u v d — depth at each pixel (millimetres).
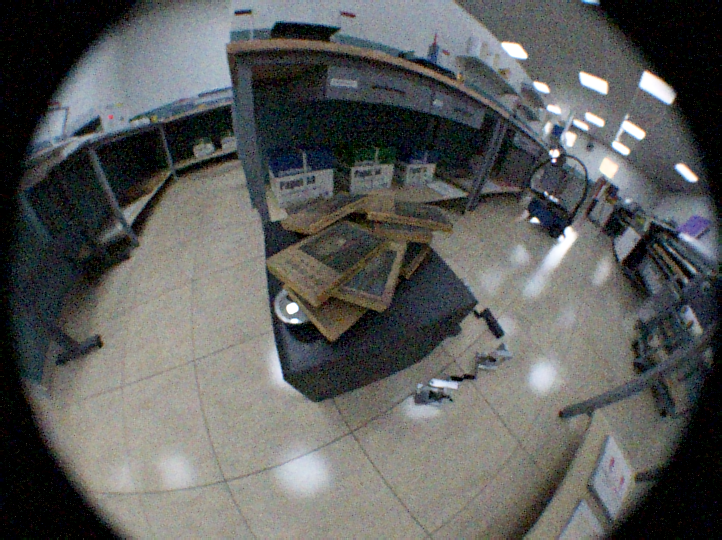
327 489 349
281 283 350
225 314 696
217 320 671
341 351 276
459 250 1138
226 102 1662
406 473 395
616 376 517
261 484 324
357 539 237
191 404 433
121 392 339
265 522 237
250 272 864
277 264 259
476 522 246
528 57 1612
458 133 1697
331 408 525
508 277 1020
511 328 773
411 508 313
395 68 476
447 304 352
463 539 208
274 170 780
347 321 265
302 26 409
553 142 3097
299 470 379
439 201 1619
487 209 1696
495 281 983
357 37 686
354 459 422
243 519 224
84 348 315
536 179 2527
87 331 407
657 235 792
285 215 899
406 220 373
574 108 2492
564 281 1079
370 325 311
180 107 1311
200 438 367
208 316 675
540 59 1433
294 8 403
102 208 855
